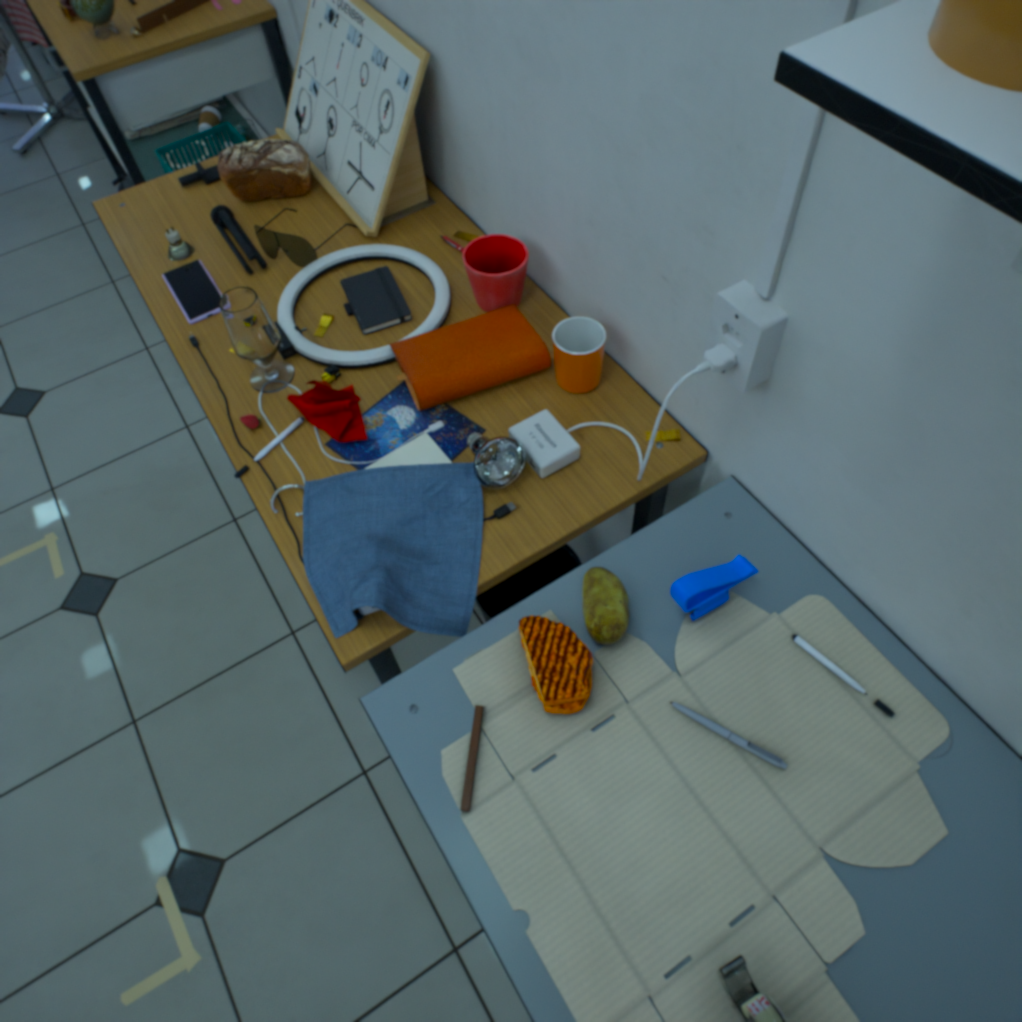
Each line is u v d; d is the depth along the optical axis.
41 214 2.916
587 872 0.812
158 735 1.747
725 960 0.761
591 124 0.988
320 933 1.506
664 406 0.907
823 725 0.886
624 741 0.887
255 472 1.142
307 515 1.085
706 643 0.950
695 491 1.220
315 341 1.293
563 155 1.081
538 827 0.840
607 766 0.872
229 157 1.456
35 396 2.374
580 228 1.136
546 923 0.787
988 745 0.866
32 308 2.611
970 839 0.813
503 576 1.036
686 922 0.781
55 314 2.586
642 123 0.900
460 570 1.026
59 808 1.667
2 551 2.055
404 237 1.438
